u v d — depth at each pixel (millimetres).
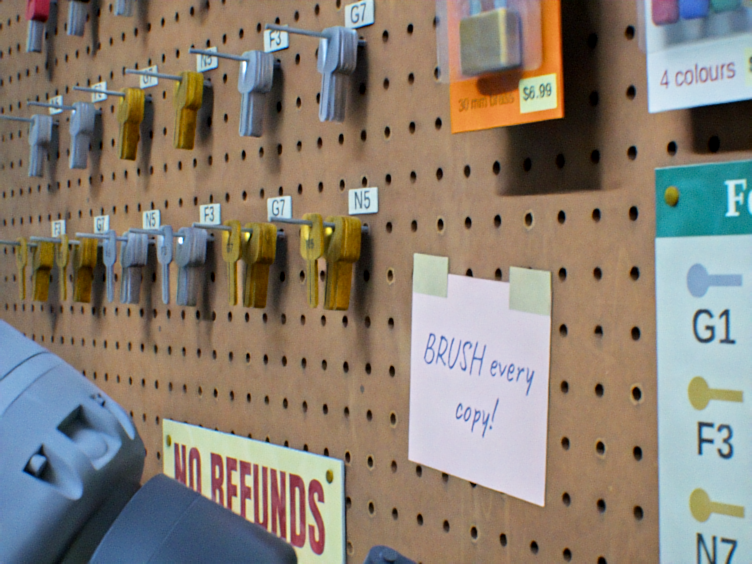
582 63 701
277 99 959
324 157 909
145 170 1143
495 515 769
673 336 649
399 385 844
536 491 738
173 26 1093
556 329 723
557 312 722
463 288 787
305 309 934
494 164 763
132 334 1174
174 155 1097
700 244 633
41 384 434
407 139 830
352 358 887
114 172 1197
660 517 659
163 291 1031
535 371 737
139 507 429
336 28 852
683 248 642
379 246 858
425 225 817
